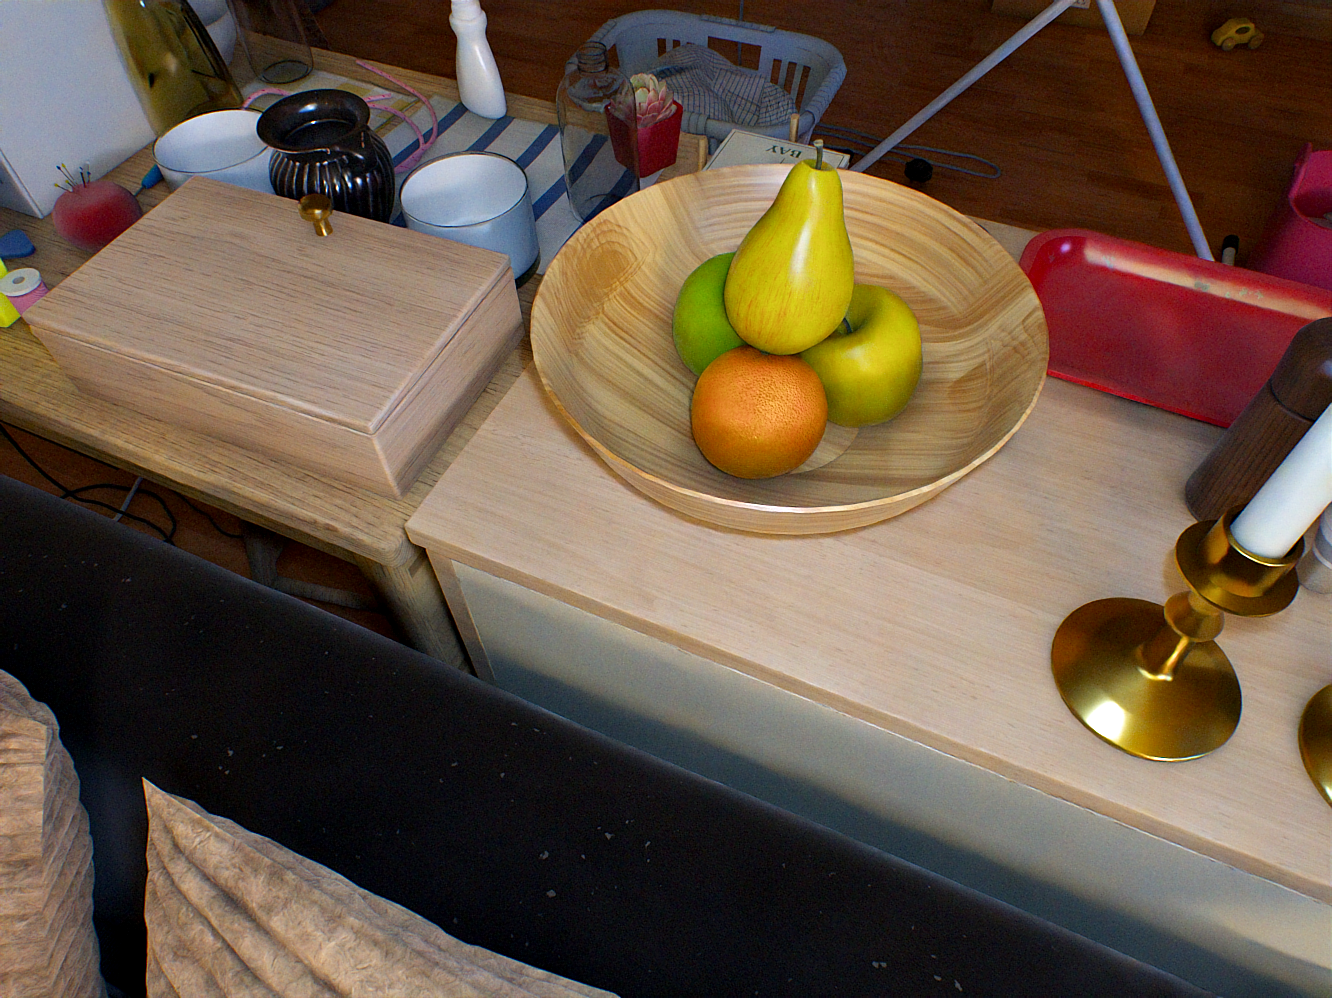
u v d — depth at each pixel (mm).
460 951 346
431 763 489
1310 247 1592
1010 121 2199
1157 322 613
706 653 482
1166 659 427
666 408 557
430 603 679
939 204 559
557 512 528
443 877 458
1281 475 333
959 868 552
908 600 488
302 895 339
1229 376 581
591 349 554
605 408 533
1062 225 1947
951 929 438
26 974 433
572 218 765
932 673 461
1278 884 414
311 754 493
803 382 487
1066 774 428
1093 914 520
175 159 750
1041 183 2041
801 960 429
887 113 2231
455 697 519
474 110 859
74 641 538
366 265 619
